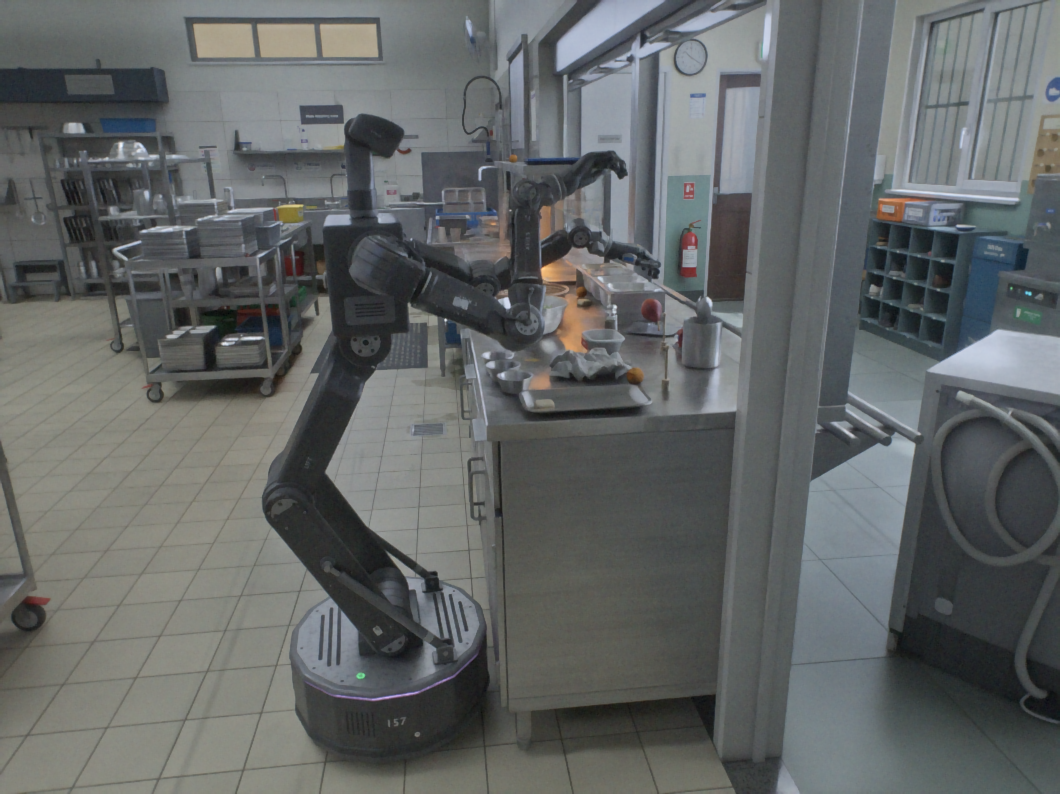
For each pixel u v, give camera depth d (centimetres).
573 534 170.6
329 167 839.1
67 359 575.3
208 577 273.9
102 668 226.7
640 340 228.0
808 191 145.1
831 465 184.5
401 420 429.7
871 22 144.0
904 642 224.3
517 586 173.2
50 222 826.9
